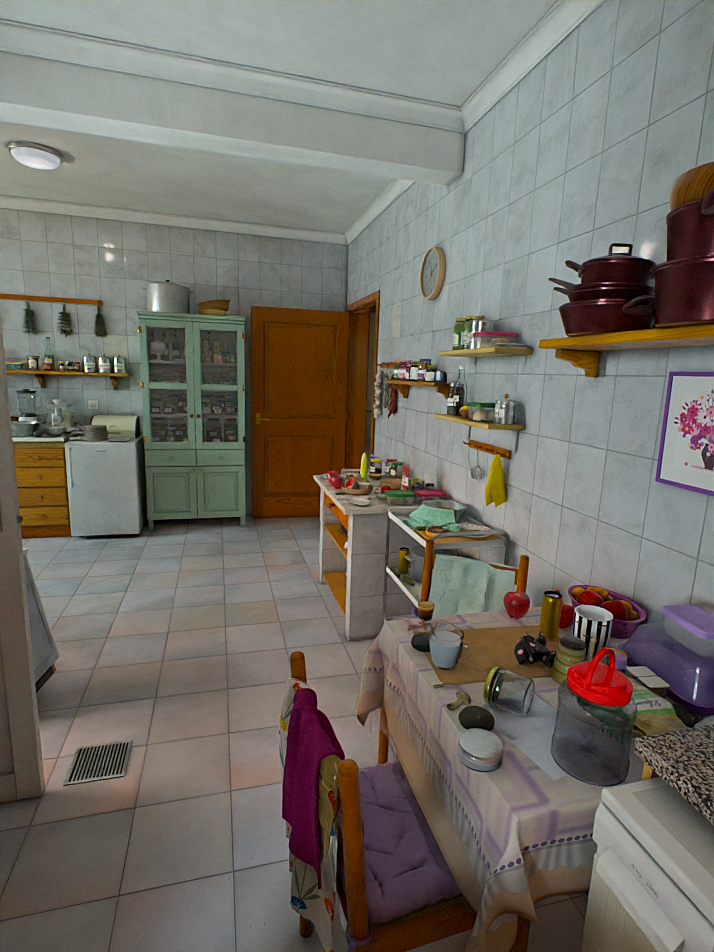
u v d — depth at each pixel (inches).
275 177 145.89
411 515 107.40
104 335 186.67
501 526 97.06
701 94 55.91
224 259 193.99
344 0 75.84
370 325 213.33
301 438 208.83
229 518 209.68
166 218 185.13
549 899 60.12
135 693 95.10
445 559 83.74
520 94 88.74
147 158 135.99
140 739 83.41
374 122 103.08
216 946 53.89
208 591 139.98
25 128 121.24
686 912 26.81
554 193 80.33
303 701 44.78
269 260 198.23
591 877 34.22
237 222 190.50
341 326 203.29
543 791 37.52
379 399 166.13
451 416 102.08
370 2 76.05
